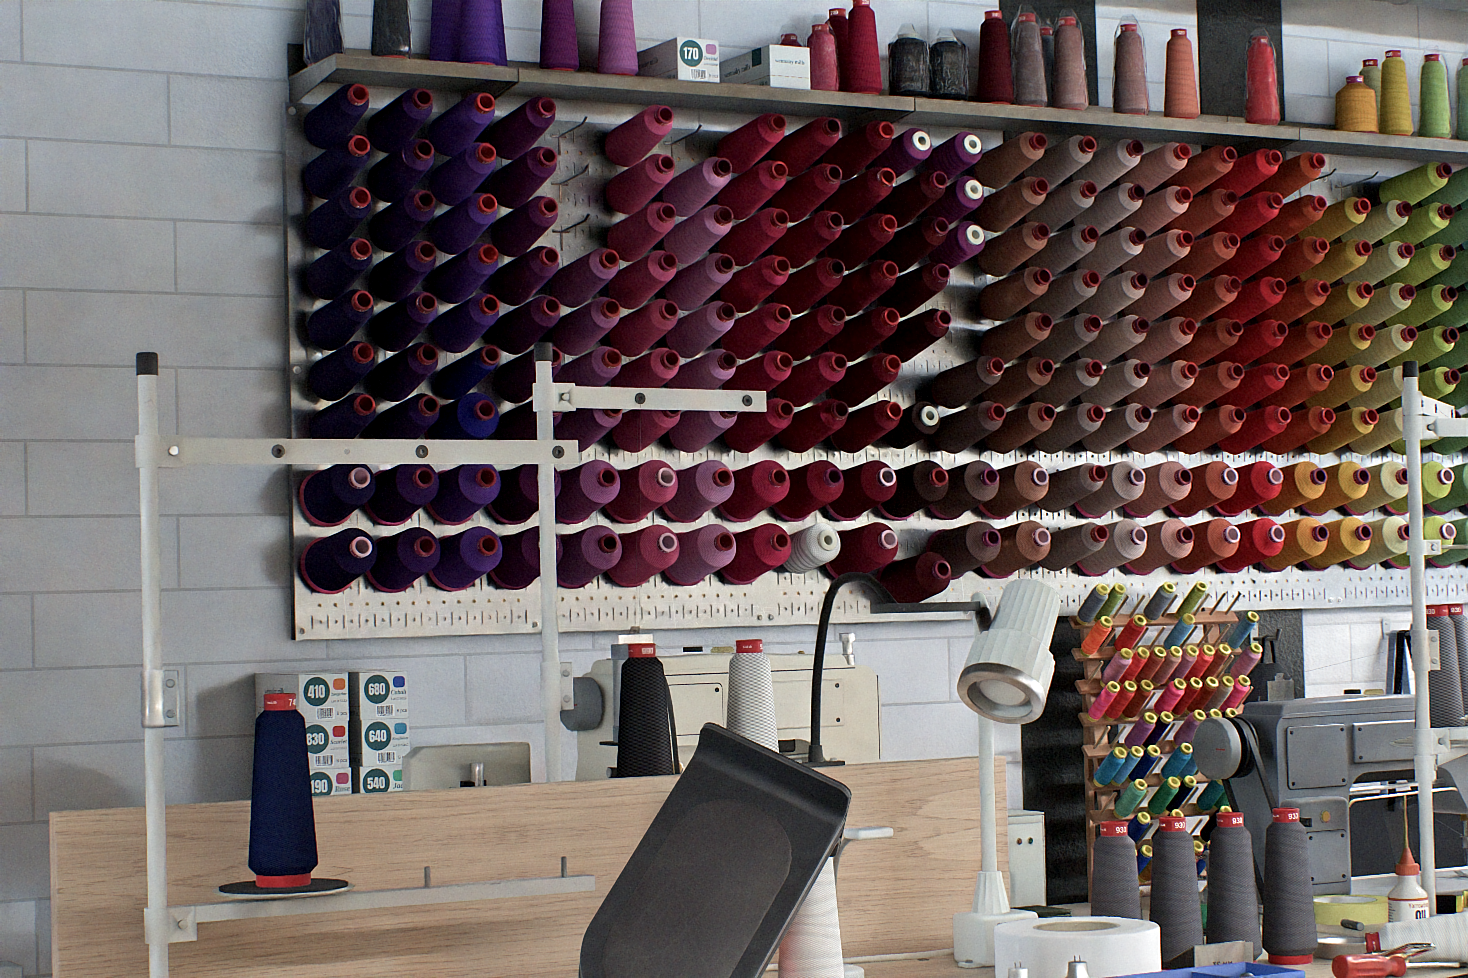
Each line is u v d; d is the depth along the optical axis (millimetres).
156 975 2414
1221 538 4923
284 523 4245
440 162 4374
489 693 4396
